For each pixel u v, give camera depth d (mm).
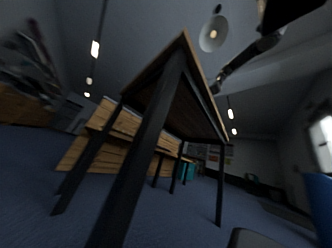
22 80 1928
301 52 1358
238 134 4733
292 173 2741
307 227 1201
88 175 803
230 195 1785
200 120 627
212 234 530
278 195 3048
